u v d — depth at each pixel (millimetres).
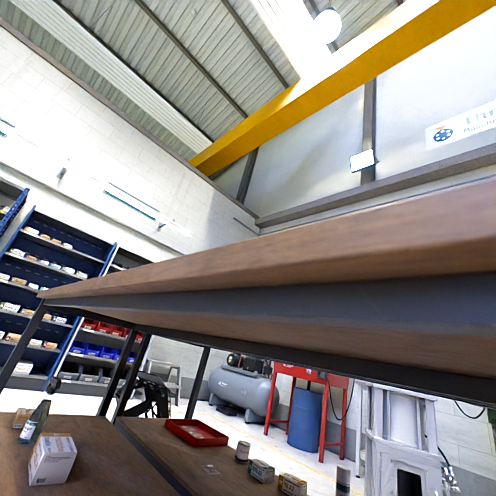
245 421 3631
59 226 3332
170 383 3782
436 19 3195
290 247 232
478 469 2327
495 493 2205
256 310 289
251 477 1364
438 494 1628
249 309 297
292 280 260
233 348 1161
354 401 3254
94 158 3868
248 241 282
